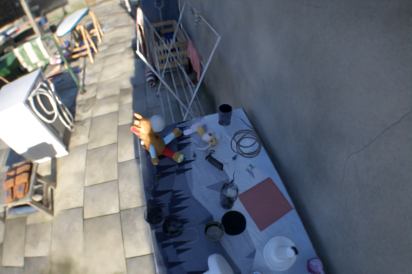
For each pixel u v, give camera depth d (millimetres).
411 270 273
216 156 1003
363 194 465
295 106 740
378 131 387
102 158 1898
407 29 236
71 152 1946
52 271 1152
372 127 404
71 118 2157
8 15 5270
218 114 1084
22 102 1239
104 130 2140
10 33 3916
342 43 426
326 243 672
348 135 497
